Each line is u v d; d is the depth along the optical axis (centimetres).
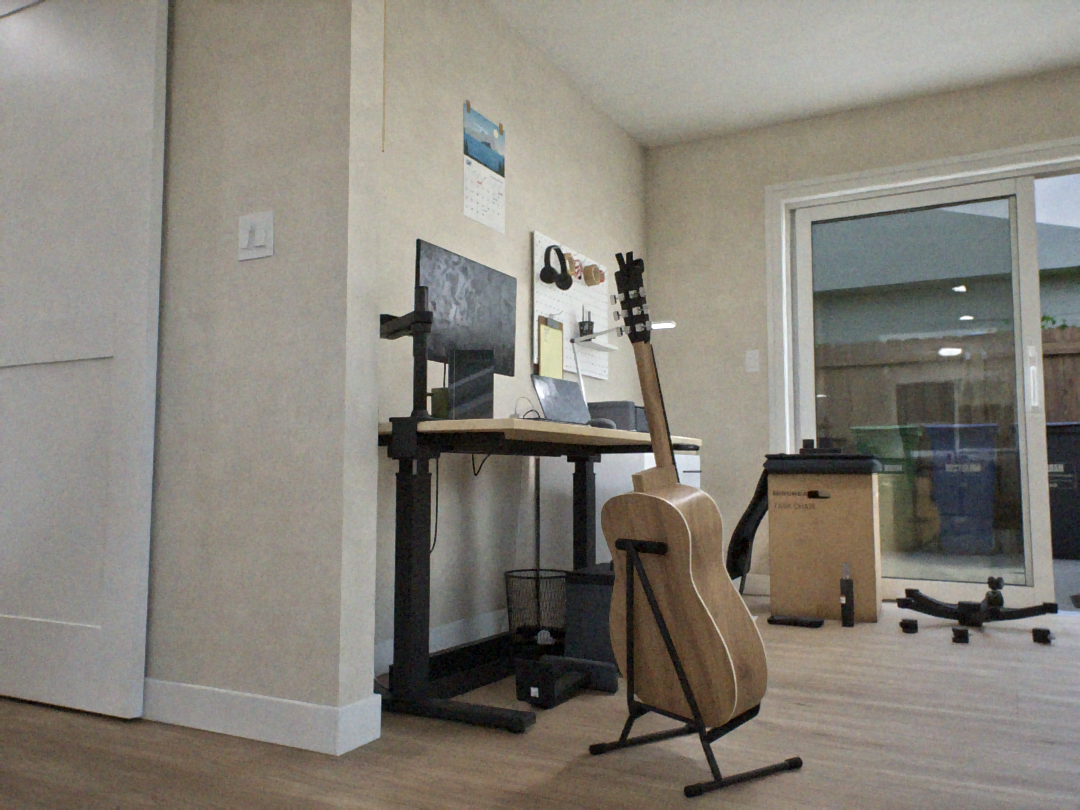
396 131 283.8
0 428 249.7
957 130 415.1
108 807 162.1
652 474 183.9
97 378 231.4
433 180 301.6
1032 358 398.6
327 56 208.0
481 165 330.2
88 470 230.3
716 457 458.1
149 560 224.4
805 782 174.5
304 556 200.1
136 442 221.1
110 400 228.2
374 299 208.6
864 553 364.1
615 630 198.7
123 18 236.8
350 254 201.5
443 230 305.9
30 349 244.6
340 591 194.4
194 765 184.6
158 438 226.2
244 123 219.6
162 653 219.6
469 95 324.7
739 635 172.8
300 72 211.8
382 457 270.9
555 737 203.1
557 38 365.7
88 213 238.1
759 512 418.0
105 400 229.2
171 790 170.3
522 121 361.0
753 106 433.3
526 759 187.6
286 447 205.2
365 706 198.2
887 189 433.3
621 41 368.3
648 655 190.4
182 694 213.2
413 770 180.8
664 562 180.0
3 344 250.7
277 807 161.3
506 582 303.6
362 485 202.1
